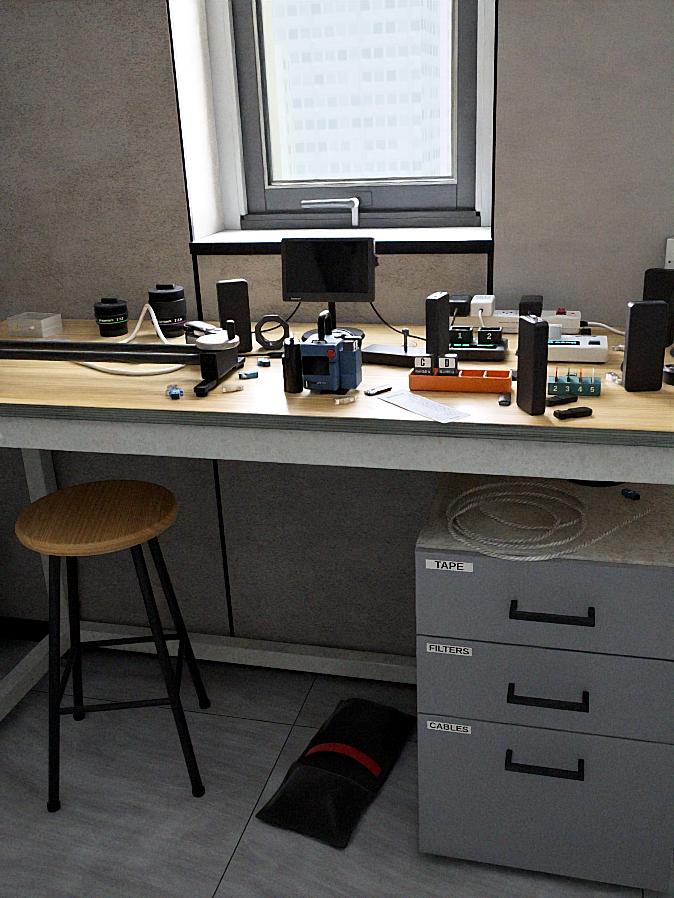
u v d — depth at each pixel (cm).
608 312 175.5
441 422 127.3
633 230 168.9
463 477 169.2
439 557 141.9
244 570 219.4
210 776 191.2
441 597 144.5
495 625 143.8
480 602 143.0
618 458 124.0
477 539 143.6
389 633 215.3
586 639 140.6
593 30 158.7
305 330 183.7
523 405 129.5
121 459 216.7
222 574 221.5
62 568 226.3
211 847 172.6
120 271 198.8
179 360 147.6
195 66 188.8
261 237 193.6
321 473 204.3
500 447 127.7
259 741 201.2
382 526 205.3
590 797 151.2
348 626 217.6
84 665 232.4
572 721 146.7
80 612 237.5
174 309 180.2
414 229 195.0
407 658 212.6
